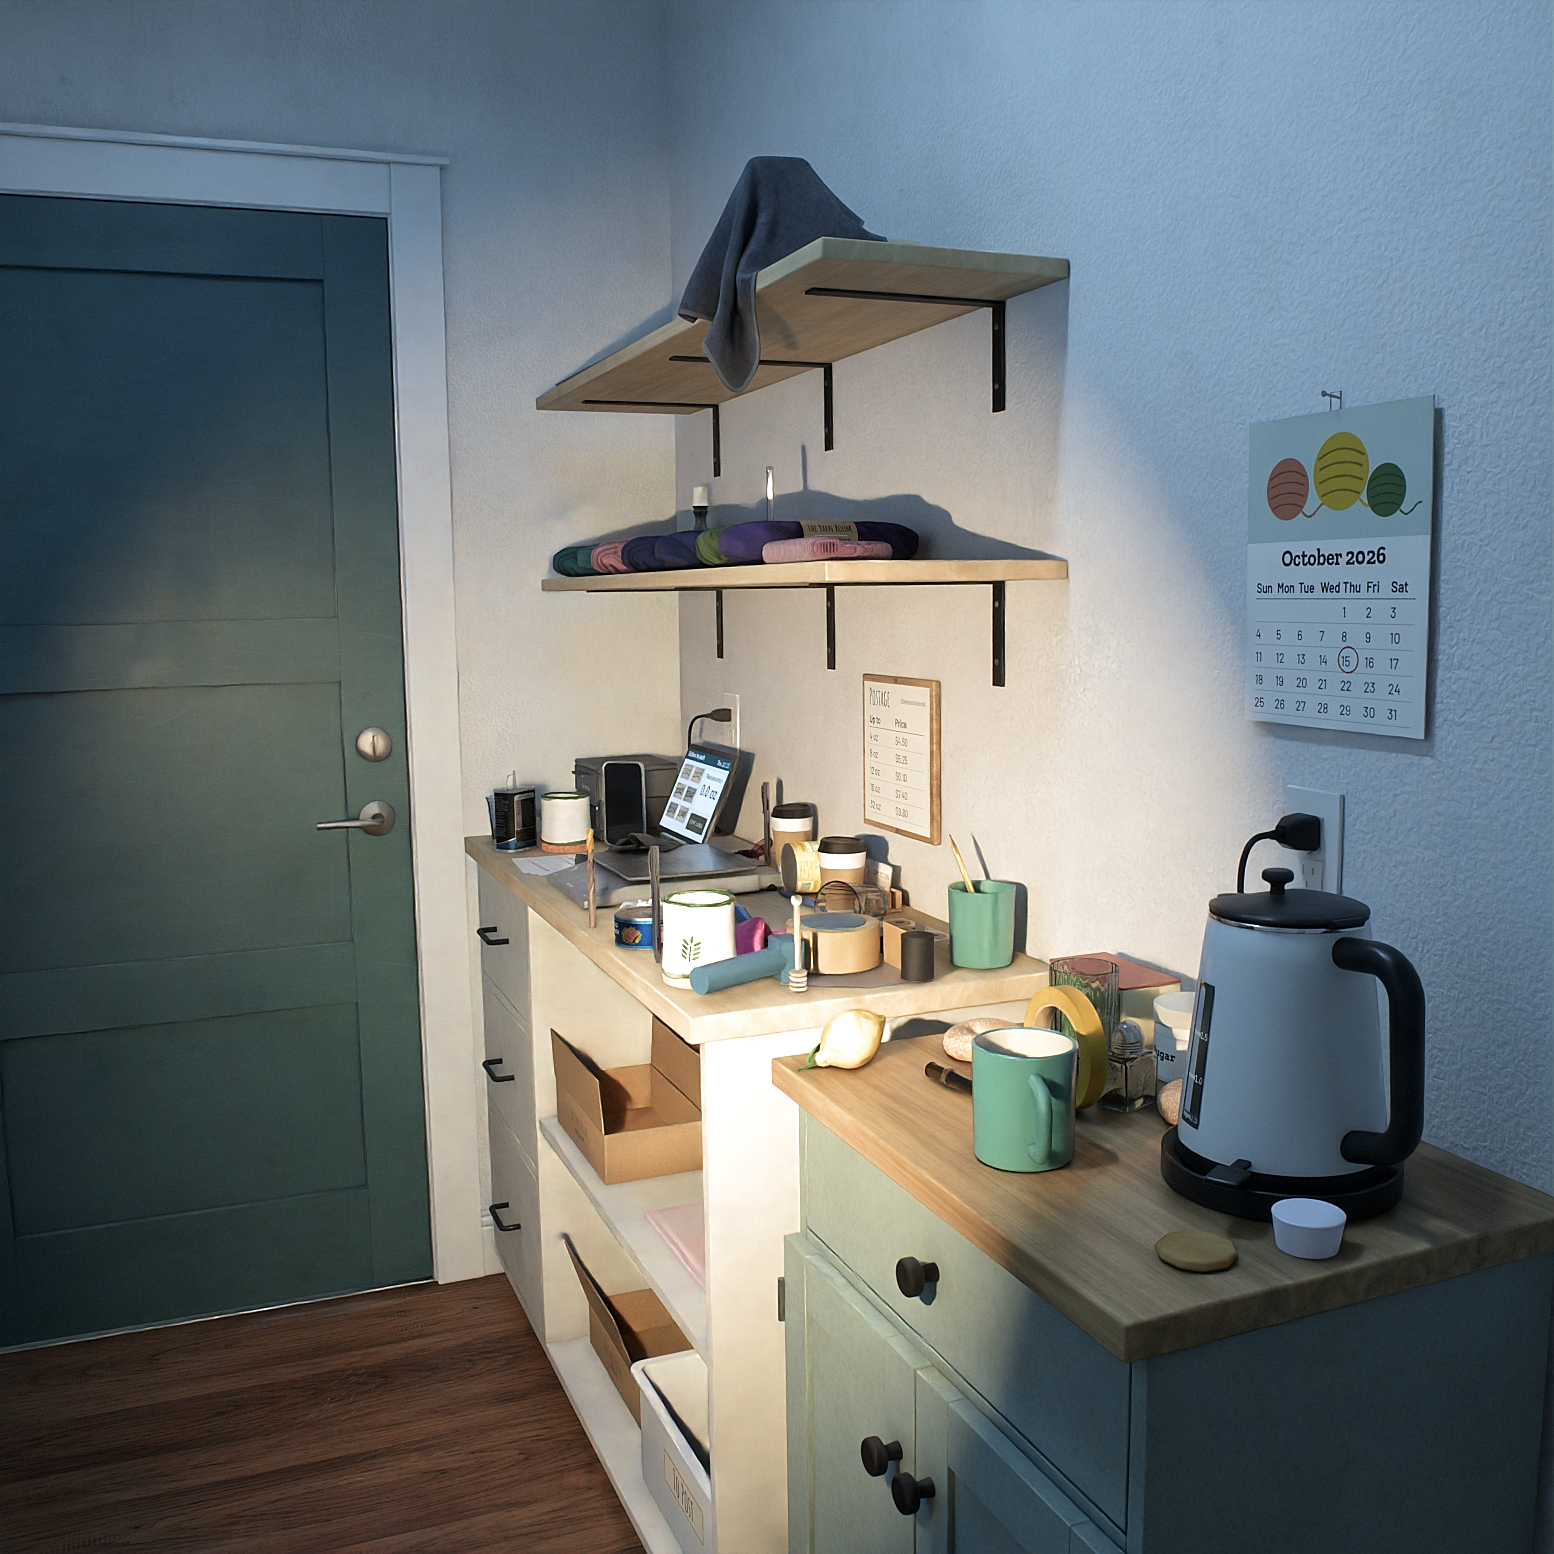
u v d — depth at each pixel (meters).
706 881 2.137
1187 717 1.479
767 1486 1.647
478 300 2.740
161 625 2.594
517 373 2.782
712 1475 1.630
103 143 2.463
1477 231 1.111
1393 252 1.190
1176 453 1.469
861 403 2.126
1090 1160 1.188
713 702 2.791
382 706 2.754
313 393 2.663
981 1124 1.178
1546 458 1.069
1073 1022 1.273
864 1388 1.333
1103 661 1.608
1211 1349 0.960
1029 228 1.690
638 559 2.258
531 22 2.721
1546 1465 1.114
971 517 1.855
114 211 2.493
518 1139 2.535
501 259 2.748
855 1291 1.357
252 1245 2.765
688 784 2.571
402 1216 2.868
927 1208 1.221
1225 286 1.384
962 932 1.722
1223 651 1.422
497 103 2.714
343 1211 2.824
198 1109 2.718
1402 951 1.229
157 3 2.481
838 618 2.244
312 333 2.652
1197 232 1.417
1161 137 1.457
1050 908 1.737
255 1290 2.776
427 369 2.700
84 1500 2.178
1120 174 1.524
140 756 2.617
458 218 2.710
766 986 1.659
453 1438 2.350
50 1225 2.639
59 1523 2.121
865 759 2.151
